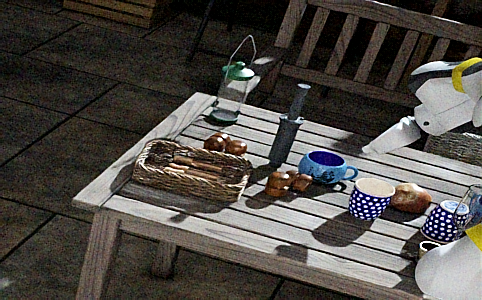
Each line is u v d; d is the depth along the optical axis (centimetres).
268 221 213.9
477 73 175.3
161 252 295.1
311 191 230.2
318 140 256.3
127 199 211.2
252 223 211.8
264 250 202.9
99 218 213.4
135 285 294.9
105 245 217.5
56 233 312.1
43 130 373.8
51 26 472.0
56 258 299.8
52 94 404.0
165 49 472.9
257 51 493.9
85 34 471.1
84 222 321.0
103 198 209.6
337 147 254.6
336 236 213.6
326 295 309.3
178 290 296.7
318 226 216.1
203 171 223.8
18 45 443.4
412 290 199.8
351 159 249.8
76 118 388.2
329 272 200.5
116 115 397.4
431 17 321.9
